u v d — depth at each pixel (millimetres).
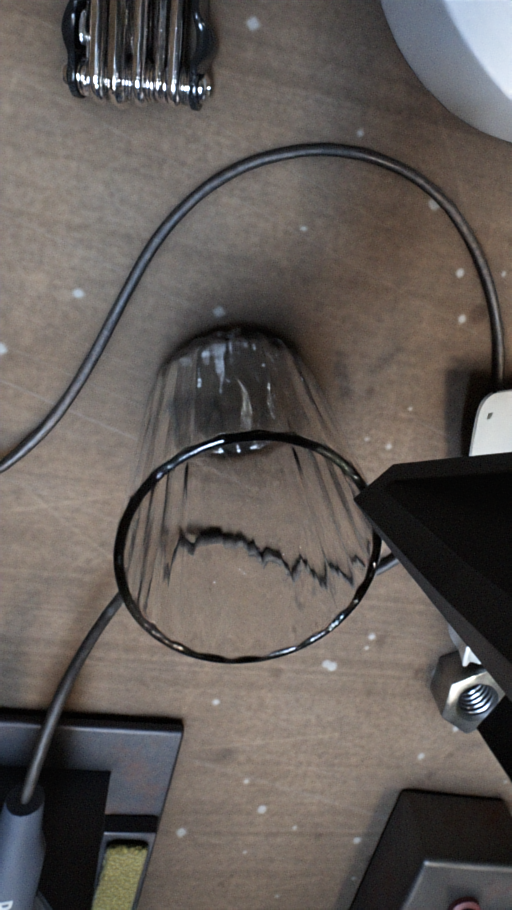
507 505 94
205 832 298
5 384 235
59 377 238
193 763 288
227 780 294
